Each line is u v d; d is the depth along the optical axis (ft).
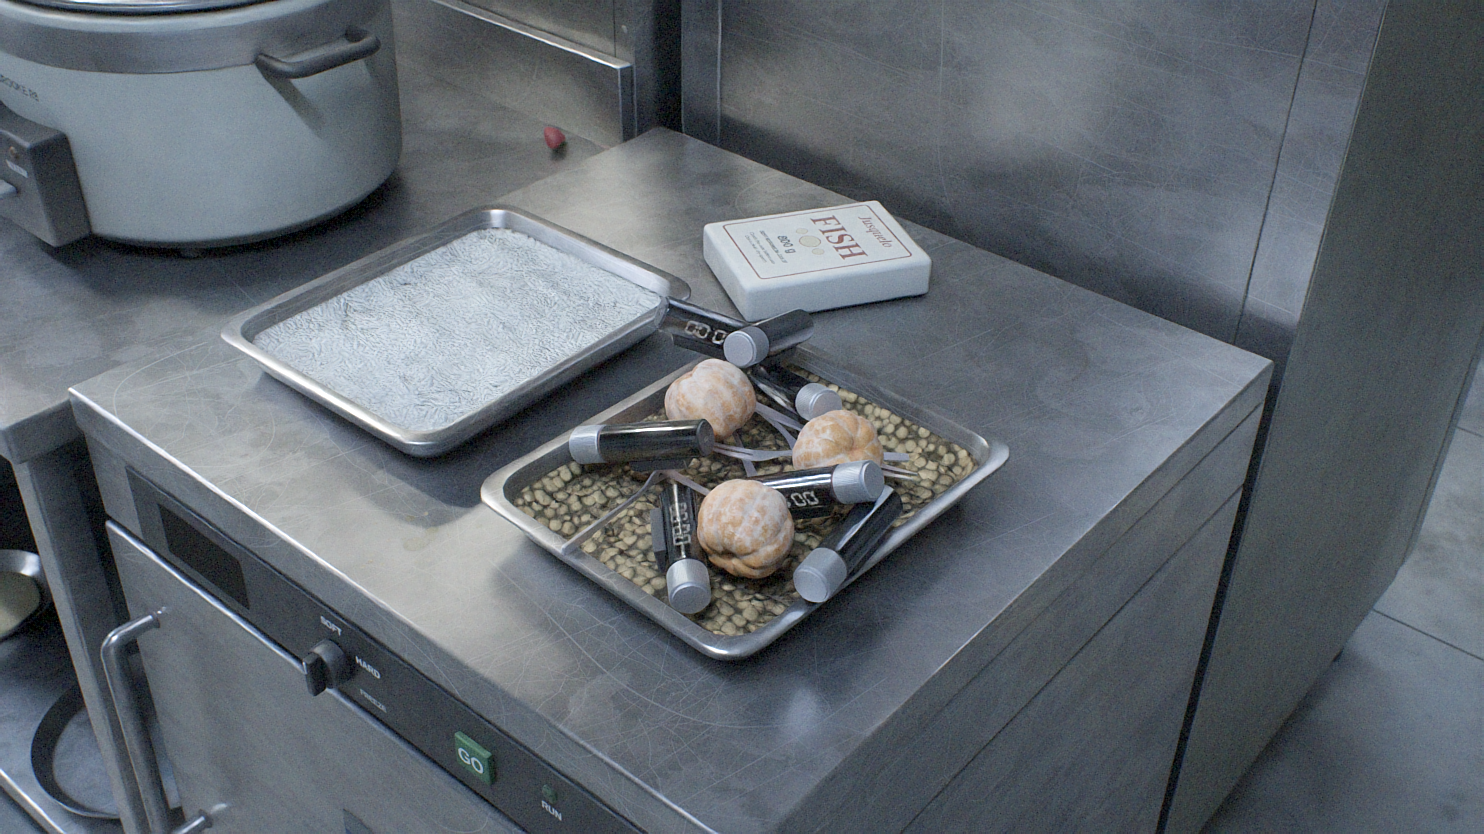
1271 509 5.012
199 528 3.980
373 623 3.538
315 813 4.319
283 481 3.840
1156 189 4.563
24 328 4.588
